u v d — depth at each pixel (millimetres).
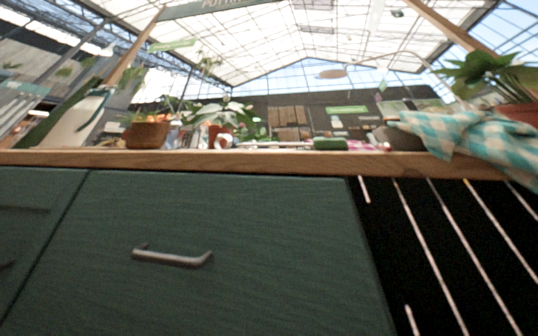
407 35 8318
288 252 252
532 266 449
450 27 760
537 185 240
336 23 9235
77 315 255
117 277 274
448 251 493
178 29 7881
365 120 9845
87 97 787
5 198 406
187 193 333
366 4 7148
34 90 4102
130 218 325
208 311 231
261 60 12058
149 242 295
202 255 270
